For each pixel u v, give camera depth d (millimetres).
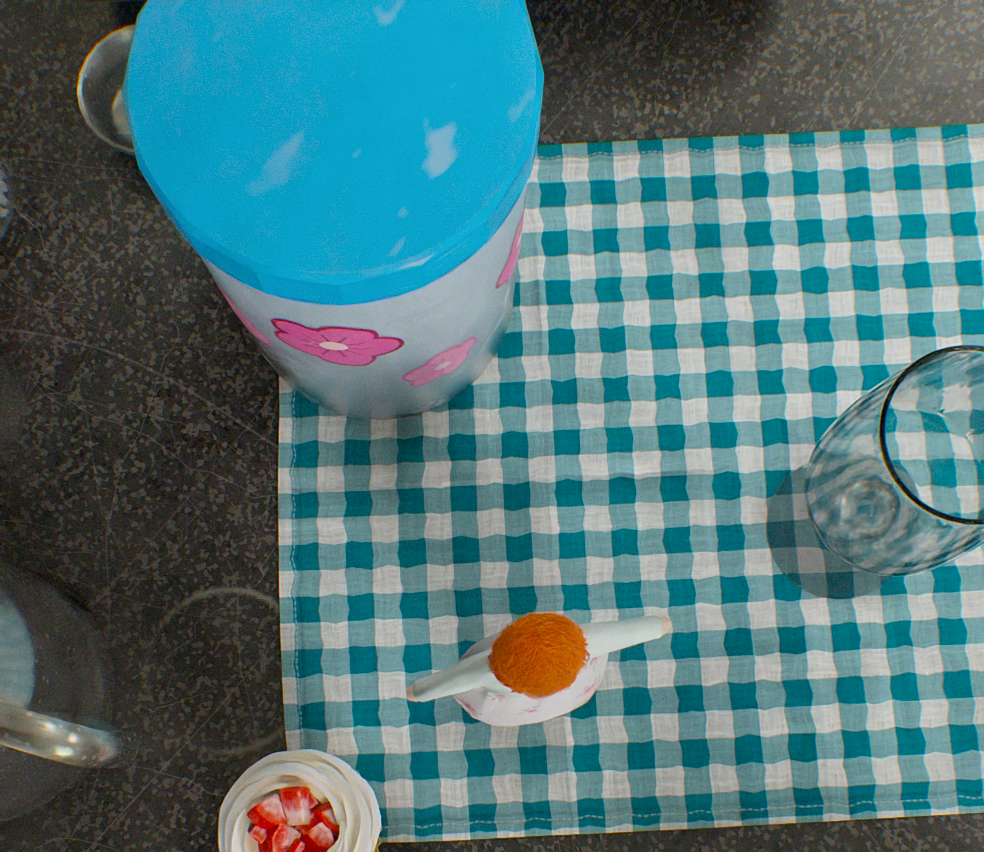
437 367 564
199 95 439
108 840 607
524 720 577
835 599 619
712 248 642
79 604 604
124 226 646
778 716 612
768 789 608
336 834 564
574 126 652
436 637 618
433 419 631
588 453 629
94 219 646
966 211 644
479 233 444
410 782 609
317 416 632
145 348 638
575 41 658
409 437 630
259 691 615
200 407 634
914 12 659
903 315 638
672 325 637
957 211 644
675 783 608
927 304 638
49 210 647
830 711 612
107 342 638
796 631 617
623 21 659
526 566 622
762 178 647
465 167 436
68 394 635
